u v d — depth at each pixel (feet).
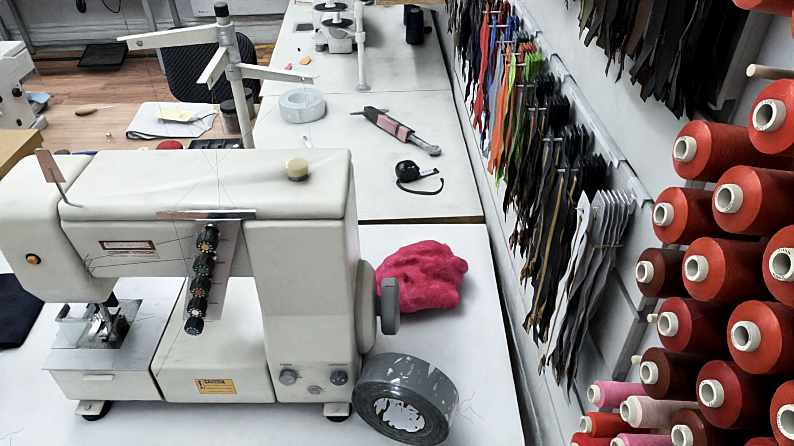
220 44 2.856
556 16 2.362
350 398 2.819
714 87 1.204
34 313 3.401
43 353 3.207
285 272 2.395
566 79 2.271
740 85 1.240
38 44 12.989
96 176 2.386
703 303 0.975
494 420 2.844
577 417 2.293
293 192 2.275
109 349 2.757
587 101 2.091
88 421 2.867
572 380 2.120
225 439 2.783
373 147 4.945
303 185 2.312
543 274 2.169
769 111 0.741
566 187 1.855
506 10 3.051
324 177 2.354
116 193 2.288
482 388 2.991
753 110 0.765
